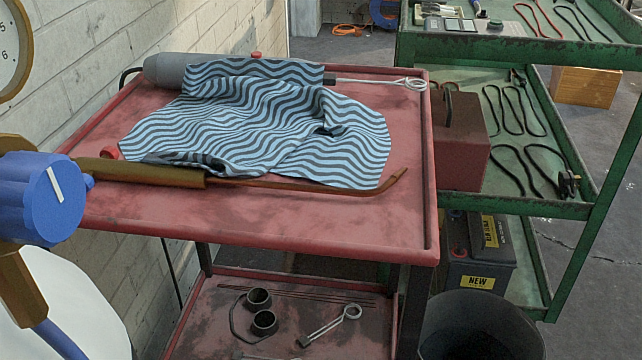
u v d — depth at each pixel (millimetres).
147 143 652
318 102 688
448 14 994
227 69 731
